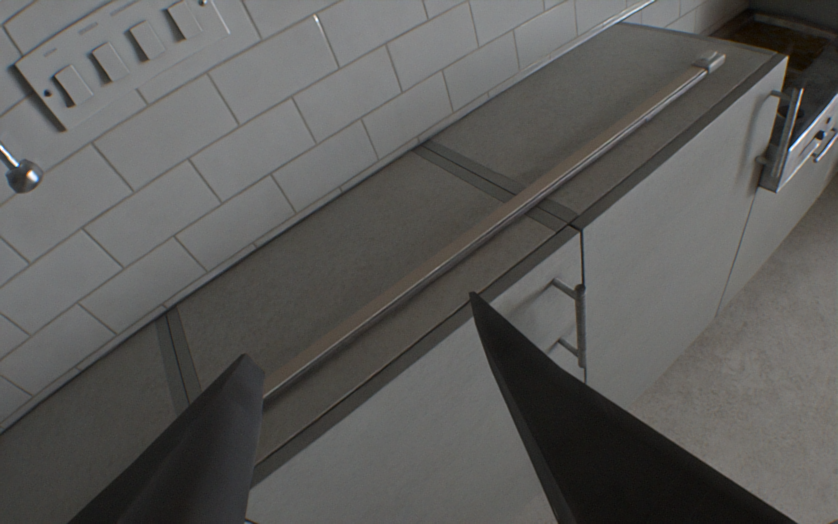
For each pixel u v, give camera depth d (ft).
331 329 1.576
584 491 0.168
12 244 1.439
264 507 1.321
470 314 1.445
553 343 1.890
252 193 1.900
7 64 1.176
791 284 4.282
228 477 0.325
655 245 2.003
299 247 1.969
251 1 1.520
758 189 2.573
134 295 1.814
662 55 2.208
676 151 1.684
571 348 1.854
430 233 1.774
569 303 1.784
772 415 3.537
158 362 1.727
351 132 2.021
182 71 1.511
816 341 3.809
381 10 1.807
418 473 1.792
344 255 1.838
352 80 1.898
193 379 1.606
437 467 1.866
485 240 1.637
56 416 1.687
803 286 4.220
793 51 2.926
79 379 1.805
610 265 1.826
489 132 2.156
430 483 1.912
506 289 1.472
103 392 1.702
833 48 2.745
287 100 1.784
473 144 2.125
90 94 1.331
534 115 2.145
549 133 2.005
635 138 1.806
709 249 2.529
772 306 4.200
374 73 1.938
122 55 1.353
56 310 1.645
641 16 2.735
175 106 1.556
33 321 1.607
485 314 0.320
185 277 1.912
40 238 1.491
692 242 2.286
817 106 2.390
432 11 1.937
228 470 0.327
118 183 1.570
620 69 2.221
